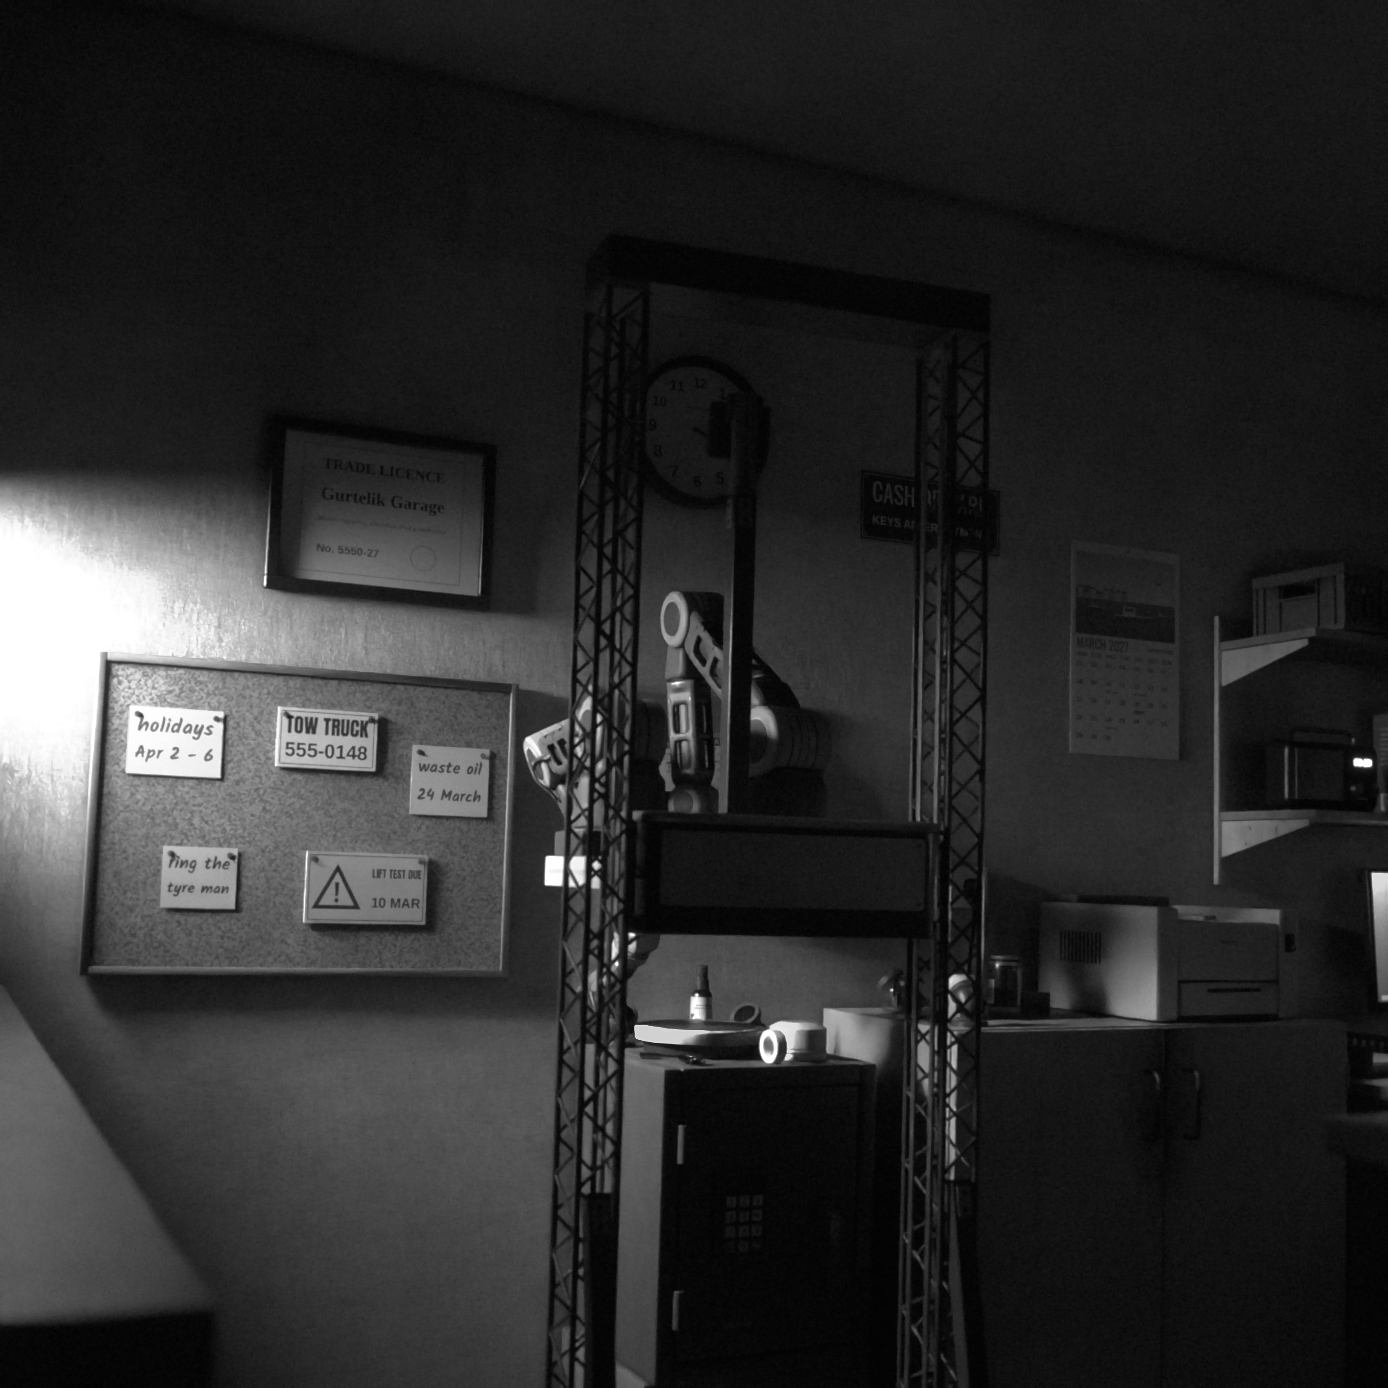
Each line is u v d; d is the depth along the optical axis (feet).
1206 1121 9.902
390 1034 9.309
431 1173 9.351
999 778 11.230
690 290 7.383
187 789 8.884
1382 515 13.014
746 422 8.156
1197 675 12.057
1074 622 11.594
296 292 9.383
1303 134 10.254
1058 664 11.515
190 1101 8.815
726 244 10.615
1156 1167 9.715
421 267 9.716
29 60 8.835
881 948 10.732
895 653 10.942
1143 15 8.910
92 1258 2.697
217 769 8.954
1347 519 12.842
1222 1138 9.947
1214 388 12.337
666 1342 8.546
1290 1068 10.222
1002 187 11.233
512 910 9.673
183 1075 8.810
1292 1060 10.234
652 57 9.575
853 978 10.626
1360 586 11.557
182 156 9.156
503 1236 9.505
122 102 9.034
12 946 8.490
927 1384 7.392
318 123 9.508
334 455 9.390
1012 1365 9.182
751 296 7.444
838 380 10.905
